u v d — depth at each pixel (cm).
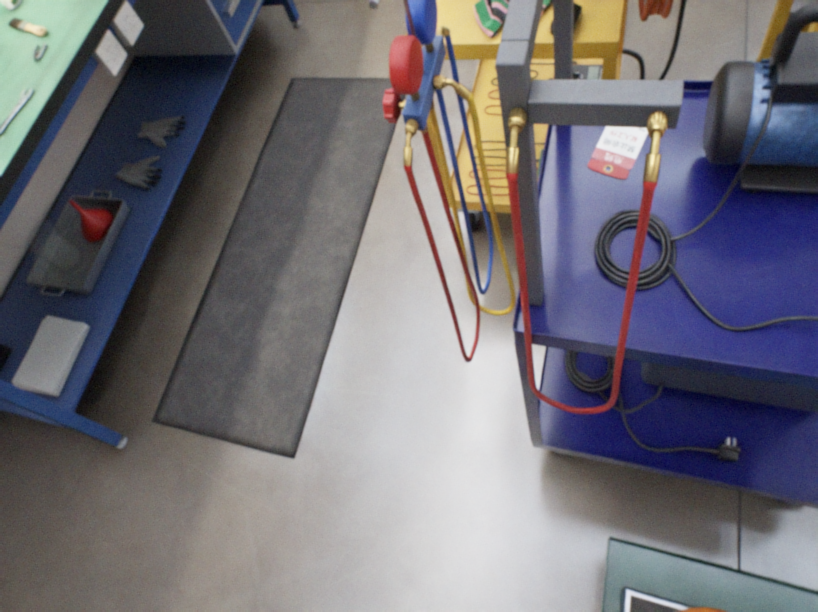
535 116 59.1
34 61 164.9
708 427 135.8
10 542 193.1
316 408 185.8
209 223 233.0
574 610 144.2
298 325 200.5
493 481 162.5
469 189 182.5
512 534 155.3
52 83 157.8
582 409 111.0
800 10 72.7
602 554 148.0
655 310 88.5
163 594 172.3
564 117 58.1
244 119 254.9
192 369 203.9
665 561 126.4
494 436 167.8
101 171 238.1
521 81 55.8
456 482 164.9
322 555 165.5
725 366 81.7
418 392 179.4
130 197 226.7
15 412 194.8
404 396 180.0
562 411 145.8
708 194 94.6
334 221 216.3
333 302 201.0
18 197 154.1
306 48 265.2
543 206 101.5
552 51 123.7
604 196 99.3
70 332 199.8
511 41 55.6
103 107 256.1
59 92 158.4
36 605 181.1
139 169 231.9
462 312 187.4
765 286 85.9
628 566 127.8
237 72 270.5
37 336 202.9
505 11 130.4
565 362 150.3
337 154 230.7
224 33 224.8
